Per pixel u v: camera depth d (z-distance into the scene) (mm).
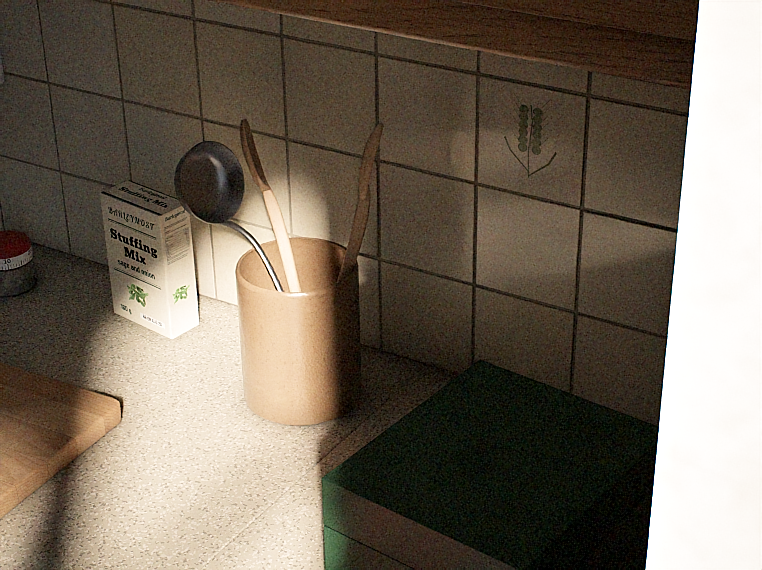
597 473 1014
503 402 1096
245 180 1531
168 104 1545
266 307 1348
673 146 1243
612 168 1284
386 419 1417
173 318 1550
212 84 1499
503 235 1380
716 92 71
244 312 1375
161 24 1502
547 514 974
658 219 1281
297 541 1252
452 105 1348
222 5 1447
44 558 1237
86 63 1585
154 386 1477
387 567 1008
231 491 1317
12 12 1614
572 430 1062
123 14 1525
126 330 1578
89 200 1678
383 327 1514
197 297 1642
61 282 1679
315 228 1506
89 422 1381
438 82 1346
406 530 979
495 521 968
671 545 85
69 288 1666
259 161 1452
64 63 1604
